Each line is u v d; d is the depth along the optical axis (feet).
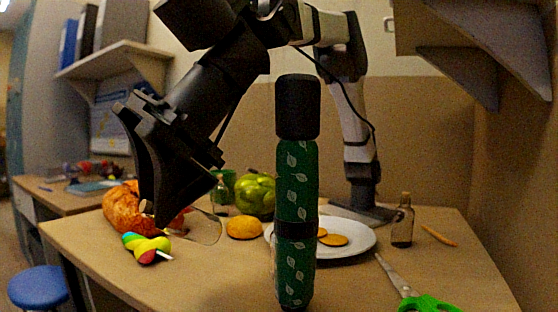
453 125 2.181
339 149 2.683
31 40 3.394
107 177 3.445
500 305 0.749
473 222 1.940
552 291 0.598
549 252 0.711
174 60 3.576
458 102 2.140
